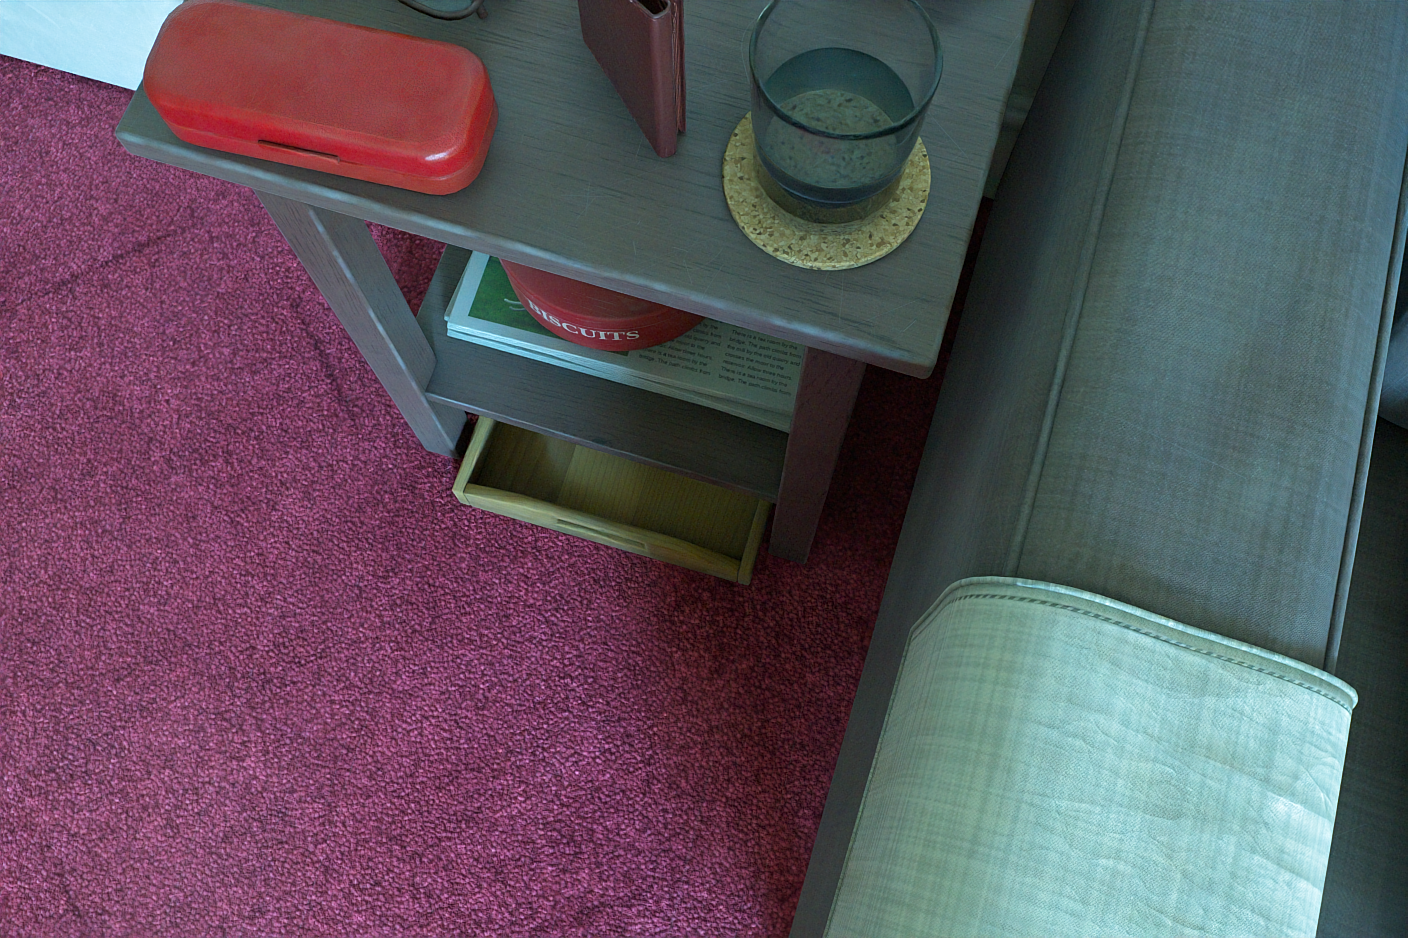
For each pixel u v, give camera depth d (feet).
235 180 2.058
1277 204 1.805
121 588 3.653
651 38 1.724
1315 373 1.728
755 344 3.179
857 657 3.583
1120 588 1.638
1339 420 1.717
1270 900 1.532
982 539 1.774
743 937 3.359
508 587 3.649
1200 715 1.582
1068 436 1.726
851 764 2.655
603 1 1.816
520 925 3.371
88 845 3.436
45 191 4.048
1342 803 2.073
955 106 2.042
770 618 3.618
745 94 2.051
